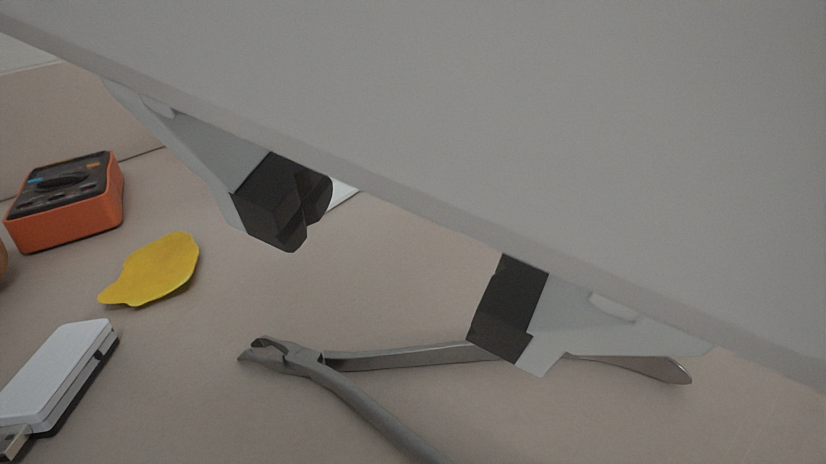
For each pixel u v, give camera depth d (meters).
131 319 0.239
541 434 0.150
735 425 0.142
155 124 0.078
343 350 0.197
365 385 0.178
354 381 0.181
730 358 0.164
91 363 0.202
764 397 0.149
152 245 0.299
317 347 0.201
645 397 0.156
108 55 0.051
